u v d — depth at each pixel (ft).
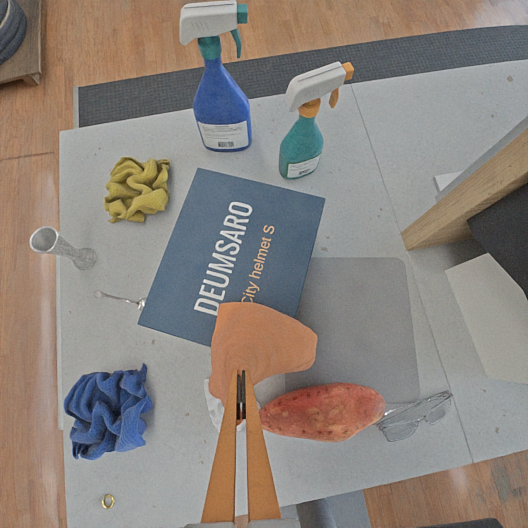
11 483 4.030
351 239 1.884
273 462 1.563
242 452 1.576
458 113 2.129
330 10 6.284
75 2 6.423
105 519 1.497
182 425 1.612
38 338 4.549
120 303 1.788
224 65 5.893
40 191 5.208
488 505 3.928
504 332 1.468
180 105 5.646
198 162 2.035
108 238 1.897
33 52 5.628
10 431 4.208
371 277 1.809
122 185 1.960
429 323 1.748
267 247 1.359
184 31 1.284
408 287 1.802
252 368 0.697
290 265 1.334
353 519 3.874
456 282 1.738
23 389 4.357
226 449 0.386
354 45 6.009
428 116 2.123
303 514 3.288
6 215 5.093
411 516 3.910
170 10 6.318
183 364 1.695
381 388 1.645
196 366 1.692
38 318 4.629
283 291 1.304
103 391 1.558
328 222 1.914
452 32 6.095
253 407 0.476
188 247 1.369
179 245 1.373
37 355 4.483
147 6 6.356
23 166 5.343
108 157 2.052
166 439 1.594
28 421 4.243
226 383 0.763
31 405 4.299
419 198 1.955
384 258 1.839
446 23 6.178
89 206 1.956
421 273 1.824
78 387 1.606
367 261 1.835
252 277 1.324
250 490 0.326
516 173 1.024
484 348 1.632
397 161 2.028
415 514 3.915
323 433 1.373
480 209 1.297
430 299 1.782
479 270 1.540
